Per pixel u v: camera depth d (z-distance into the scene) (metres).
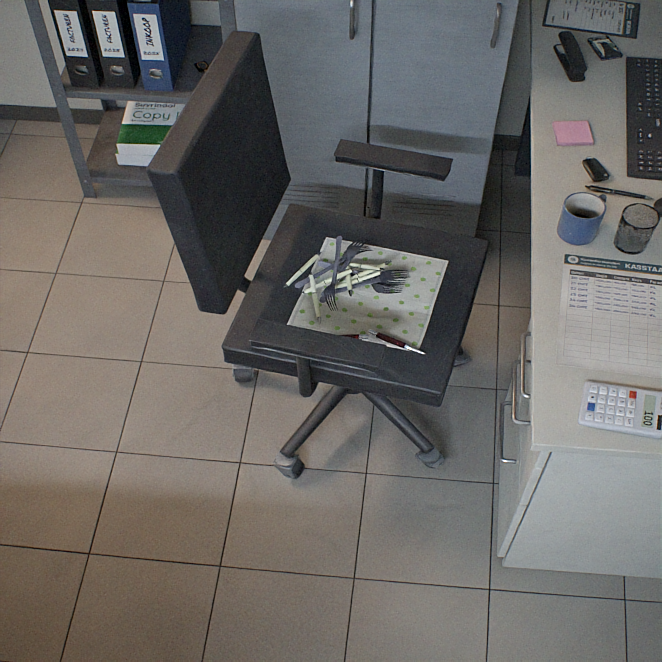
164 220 3.144
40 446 2.666
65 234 3.111
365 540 2.506
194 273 2.042
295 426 2.703
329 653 2.336
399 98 2.514
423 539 2.507
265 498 2.576
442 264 2.371
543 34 2.555
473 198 2.810
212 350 2.850
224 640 2.355
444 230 2.942
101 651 2.338
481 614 2.391
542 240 2.140
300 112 2.589
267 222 2.286
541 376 1.935
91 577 2.448
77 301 2.955
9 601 2.411
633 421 1.855
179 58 2.840
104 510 2.556
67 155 3.318
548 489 2.053
